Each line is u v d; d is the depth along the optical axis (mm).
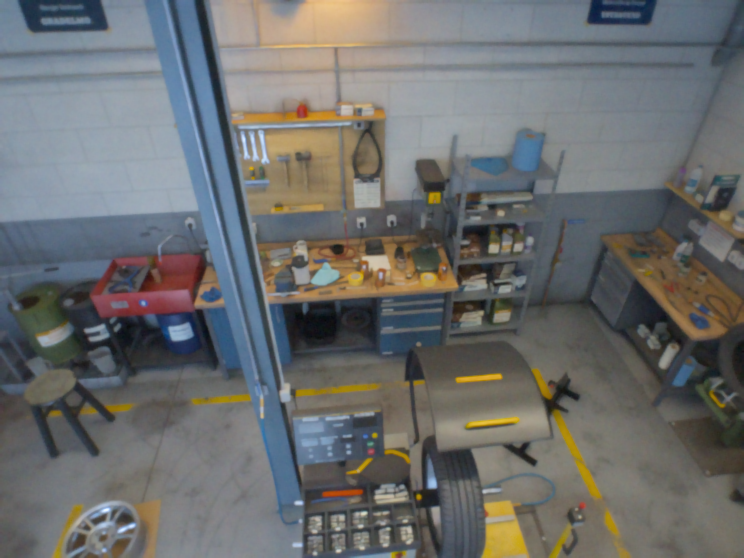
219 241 1773
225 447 3410
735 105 3388
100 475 3211
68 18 2765
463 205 3456
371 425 2147
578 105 3509
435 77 3260
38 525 2919
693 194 3662
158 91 3091
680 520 2988
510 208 3732
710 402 3097
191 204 3625
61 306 3587
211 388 3855
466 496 2099
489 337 4378
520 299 4690
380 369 4045
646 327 4175
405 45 3043
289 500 3023
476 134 3557
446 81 3286
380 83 3240
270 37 2978
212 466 3284
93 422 3565
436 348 2241
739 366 3186
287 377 3962
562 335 4406
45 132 3155
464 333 4420
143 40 2894
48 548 2808
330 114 3241
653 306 4125
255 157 3420
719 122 3548
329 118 3169
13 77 2921
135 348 4123
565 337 4384
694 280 3717
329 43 3043
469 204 3766
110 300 3425
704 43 3325
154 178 3458
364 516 2174
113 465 3275
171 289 3784
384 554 2213
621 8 3115
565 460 3346
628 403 3761
